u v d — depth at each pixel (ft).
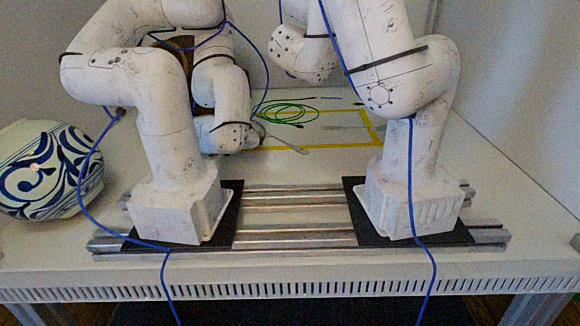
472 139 2.666
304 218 1.933
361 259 1.649
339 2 1.036
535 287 1.586
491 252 1.650
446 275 1.555
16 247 1.832
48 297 1.672
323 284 1.581
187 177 1.565
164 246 1.588
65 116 2.550
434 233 1.581
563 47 1.886
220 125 1.823
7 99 2.033
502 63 2.432
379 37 1.000
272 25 3.579
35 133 1.718
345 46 1.103
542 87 2.054
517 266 1.581
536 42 2.091
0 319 3.920
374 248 1.640
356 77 1.129
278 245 1.626
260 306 3.089
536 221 1.825
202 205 1.529
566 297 1.842
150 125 1.379
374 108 1.151
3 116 2.001
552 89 1.976
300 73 1.710
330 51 1.611
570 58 1.842
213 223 1.665
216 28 1.863
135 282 1.601
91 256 1.685
